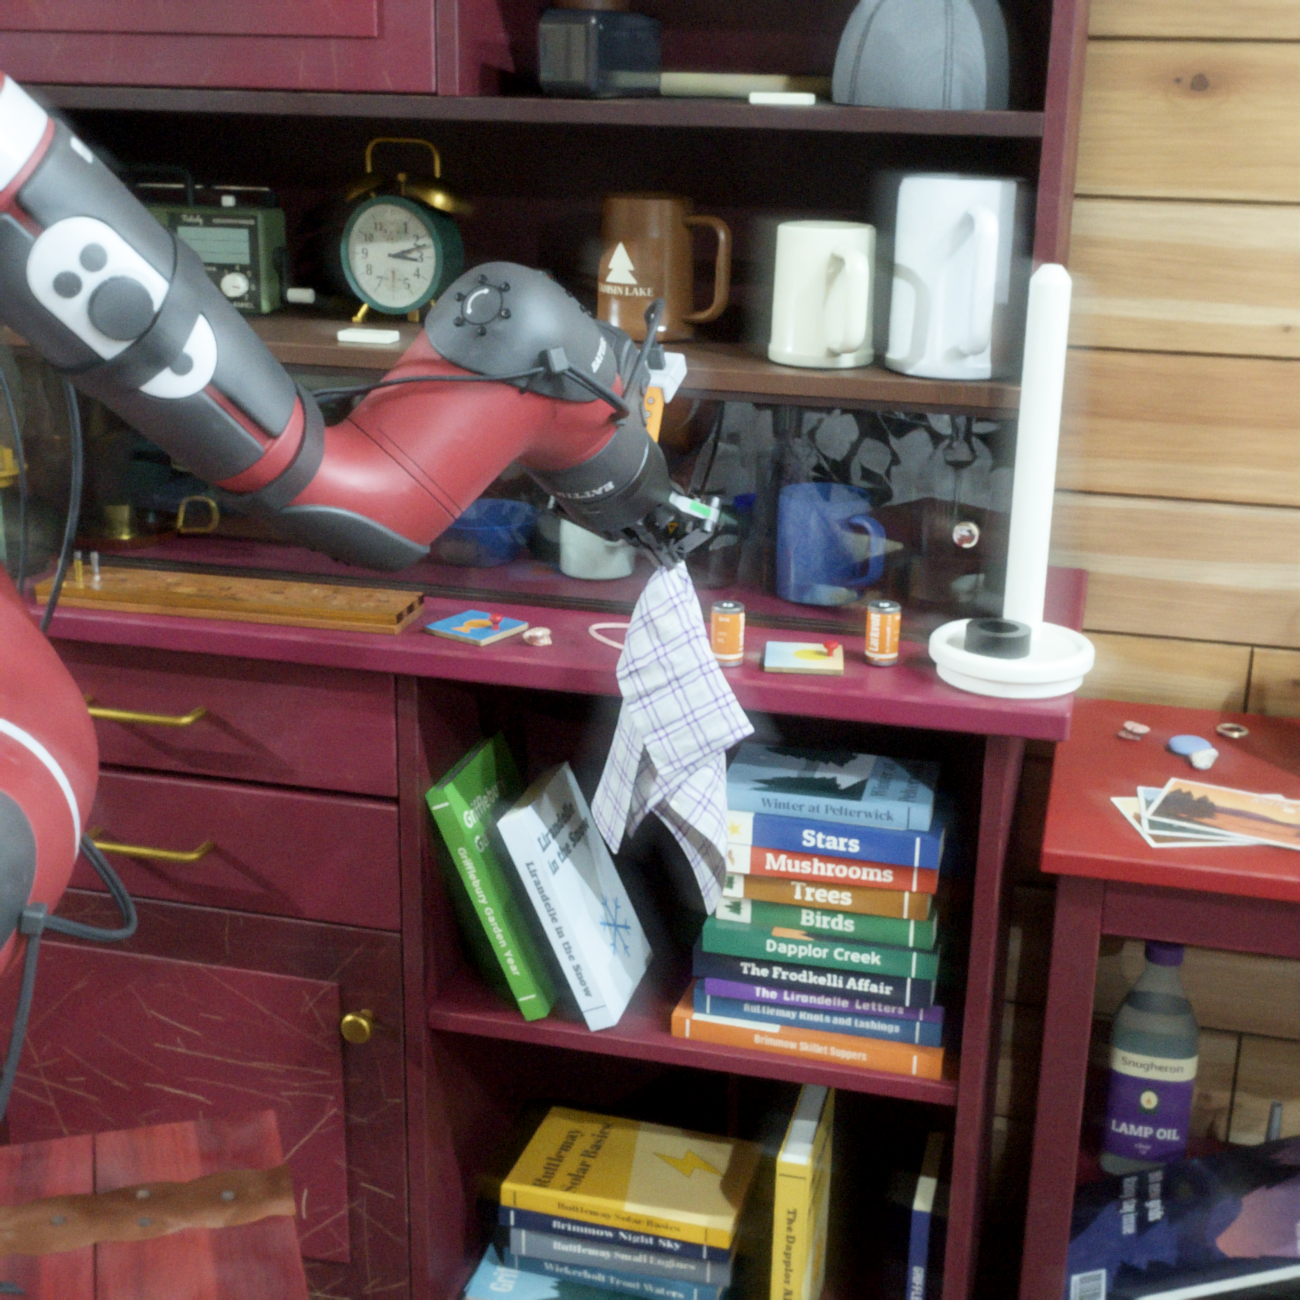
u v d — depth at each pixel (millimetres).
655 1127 1870
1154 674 1813
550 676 1487
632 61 1544
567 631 1561
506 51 1615
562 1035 1619
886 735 1888
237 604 1563
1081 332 1734
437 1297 1754
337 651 1529
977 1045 1512
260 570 1709
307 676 1567
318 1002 1658
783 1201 1637
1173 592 1785
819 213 1751
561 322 1032
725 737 1327
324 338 1643
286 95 1545
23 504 1102
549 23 1489
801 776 1562
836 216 1748
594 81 1490
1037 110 1466
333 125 1843
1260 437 1722
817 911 1550
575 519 1214
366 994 1647
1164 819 1522
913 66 1436
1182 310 1706
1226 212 1672
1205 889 1446
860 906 1534
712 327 1759
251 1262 1124
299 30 1525
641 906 1856
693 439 1847
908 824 1508
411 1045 1652
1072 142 1533
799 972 1562
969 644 1433
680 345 1645
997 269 1468
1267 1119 1920
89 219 887
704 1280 1746
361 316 1737
